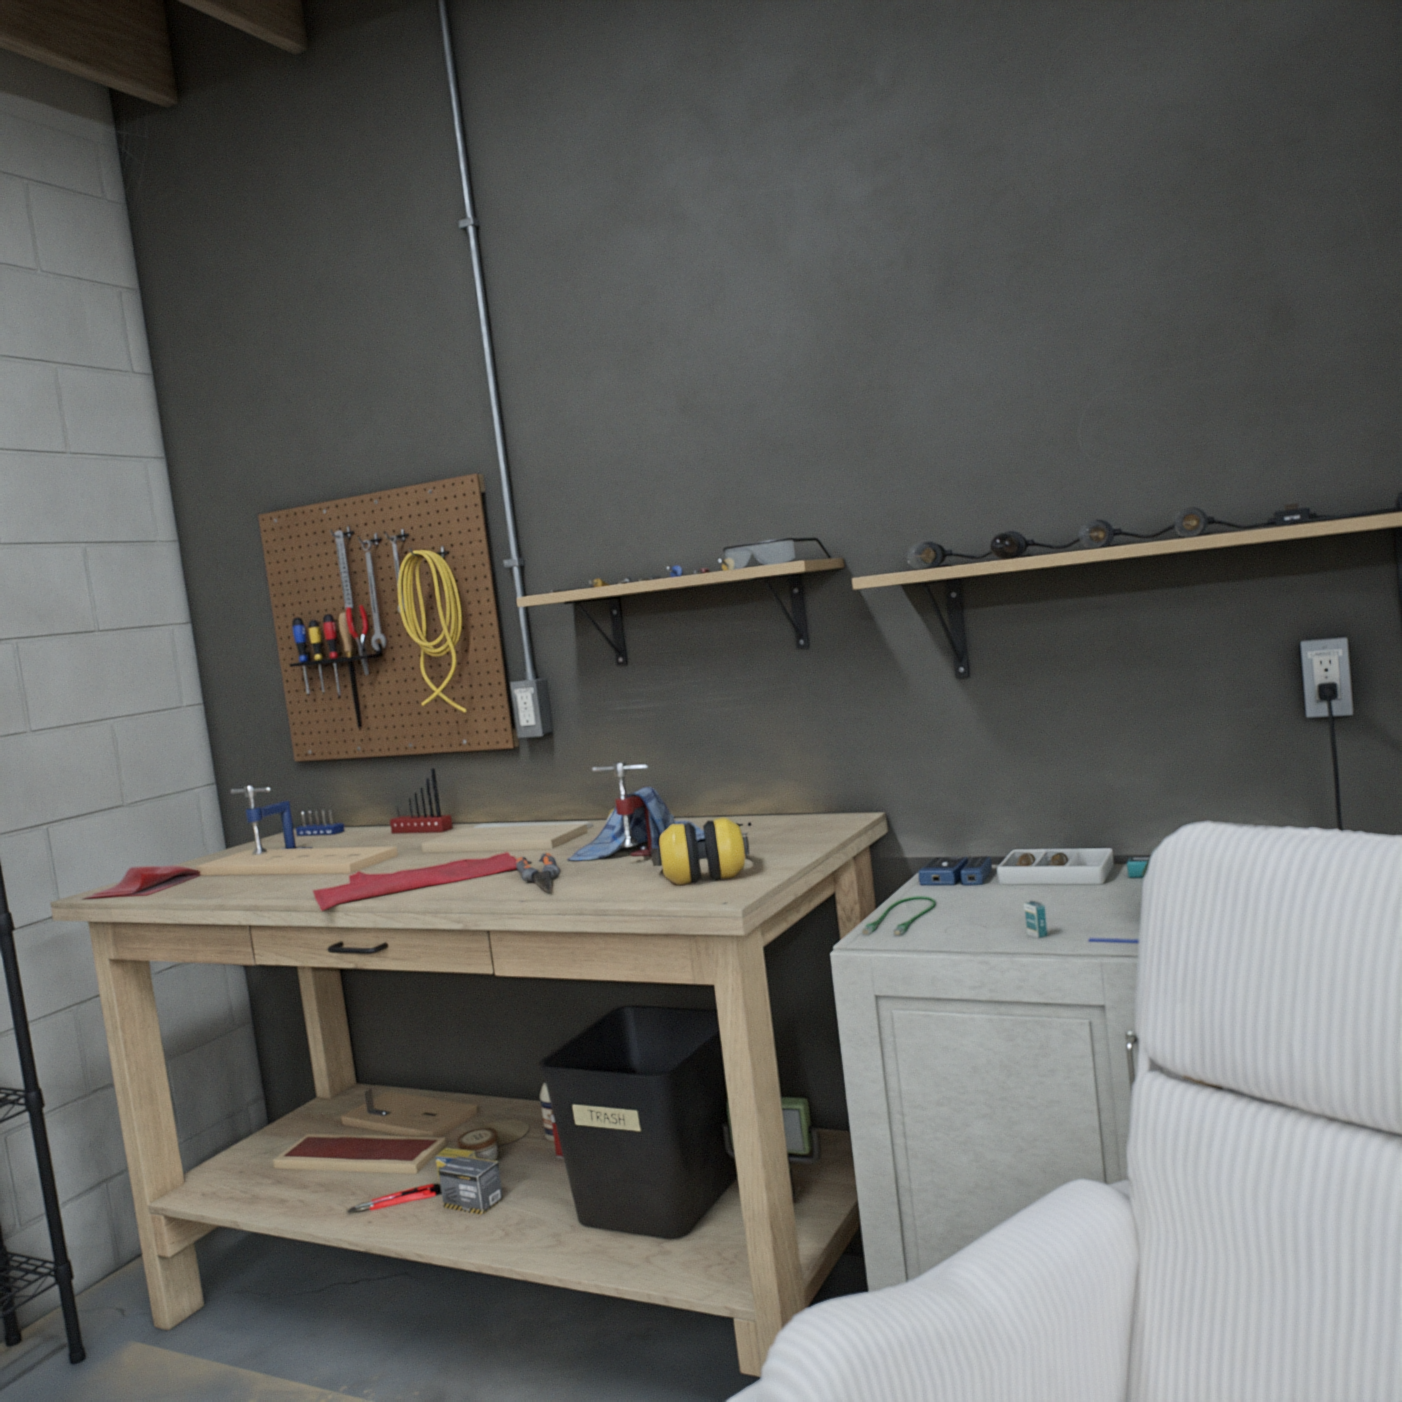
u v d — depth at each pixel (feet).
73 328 9.197
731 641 7.835
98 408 9.342
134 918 7.492
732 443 7.656
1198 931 4.007
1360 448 6.145
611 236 7.846
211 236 9.351
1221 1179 3.818
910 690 7.348
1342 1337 3.440
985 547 7.040
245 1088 10.133
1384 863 3.640
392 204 8.570
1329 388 6.171
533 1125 8.542
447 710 8.821
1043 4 6.535
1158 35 6.310
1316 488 6.254
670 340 7.755
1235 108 6.198
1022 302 6.777
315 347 9.039
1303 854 3.827
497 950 6.457
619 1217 6.908
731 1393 6.778
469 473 8.571
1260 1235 3.680
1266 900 3.843
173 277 9.580
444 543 8.643
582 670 8.363
